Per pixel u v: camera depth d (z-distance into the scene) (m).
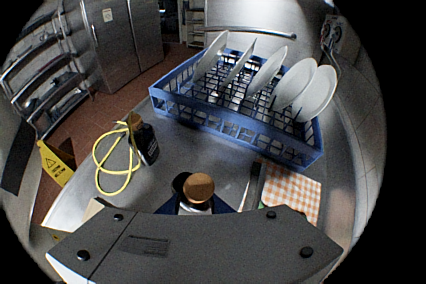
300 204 0.250
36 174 0.070
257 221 0.061
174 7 9.275
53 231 0.086
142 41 2.064
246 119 0.294
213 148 0.367
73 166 1.299
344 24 0.118
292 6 0.328
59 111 1.652
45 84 1.357
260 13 0.461
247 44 0.645
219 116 0.331
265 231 0.051
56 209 0.241
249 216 0.067
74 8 0.854
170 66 2.643
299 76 0.347
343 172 0.206
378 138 0.095
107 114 1.815
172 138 0.391
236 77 0.598
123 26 1.561
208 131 0.394
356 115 0.197
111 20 1.324
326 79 0.272
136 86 2.219
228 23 0.597
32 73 1.033
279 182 0.295
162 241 0.051
